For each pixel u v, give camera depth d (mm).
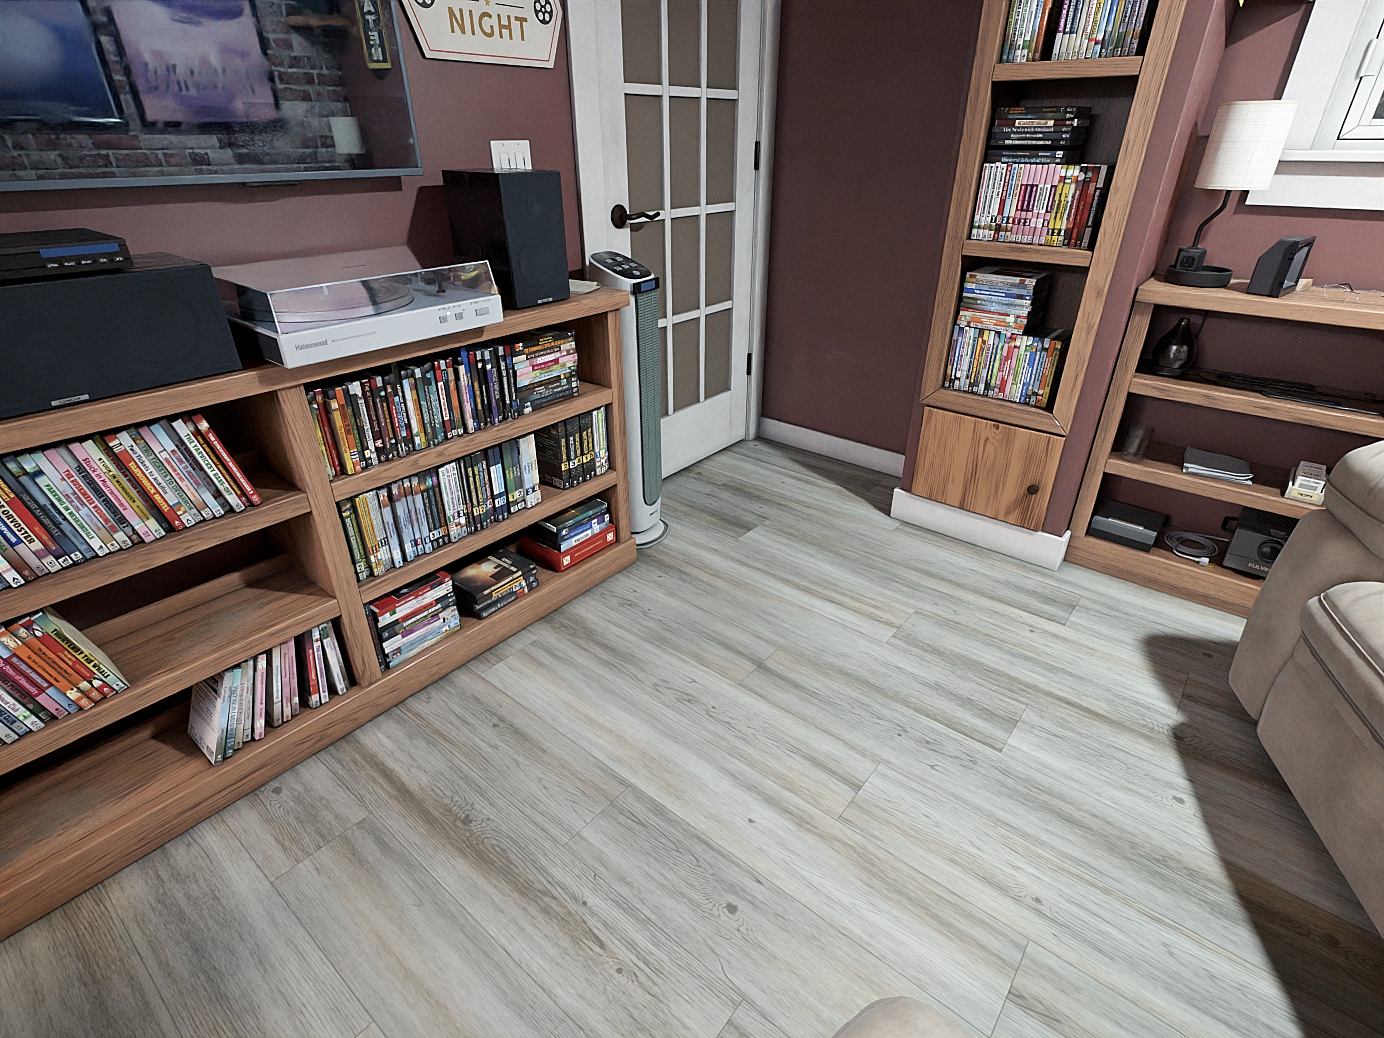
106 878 1246
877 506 2478
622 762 1471
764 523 2369
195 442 1161
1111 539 2078
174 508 1172
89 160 1127
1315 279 1766
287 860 1275
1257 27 1672
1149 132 1603
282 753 1428
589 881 1239
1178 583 1985
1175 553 2025
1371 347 1748
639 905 1201
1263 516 1958
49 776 1303
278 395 1228
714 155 2356
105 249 1019
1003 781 1432
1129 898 1216
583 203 1956
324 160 1383
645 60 2018
